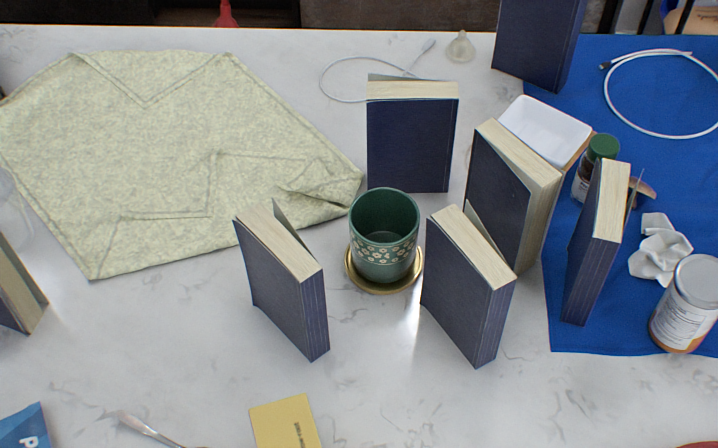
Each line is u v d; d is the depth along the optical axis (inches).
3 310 37.09
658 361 37.37
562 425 35.63
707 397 36.32
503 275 31.89
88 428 35.78
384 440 35.32
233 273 40.41
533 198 35.36
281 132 45.73
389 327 38.55
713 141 45.08
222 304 39.38
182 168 44.27
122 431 35.69
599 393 36.49
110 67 48.75
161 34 50.75
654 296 39.34
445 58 49.23
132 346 38.11
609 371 37.11
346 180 42.54
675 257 40.19
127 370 37.39
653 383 36.74
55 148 45.21
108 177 43.96
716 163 44.16
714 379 36.83
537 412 36.00
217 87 47.85
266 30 50.87
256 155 44.64
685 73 48.21
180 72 48.49
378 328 38.53
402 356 37.66
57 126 46.17
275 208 34.67
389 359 37.58
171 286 40.01
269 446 30.74
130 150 45.04
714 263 34.89
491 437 35.35
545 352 37.70
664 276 39.93
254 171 43.98
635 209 42.14
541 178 34.71
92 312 39.20
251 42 50.24
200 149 45.05
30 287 38.38
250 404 36.36
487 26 97.14
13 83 48.37
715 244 41.07
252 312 39.10
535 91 47.44
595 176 35.71
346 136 45.63
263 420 31.34
